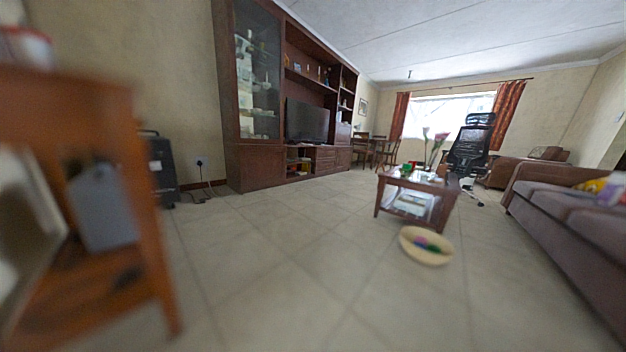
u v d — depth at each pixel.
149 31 1.251
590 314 0.707
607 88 2.209
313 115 2.428
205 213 1.271
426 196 1.725
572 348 0.575
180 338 0.513
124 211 0.592
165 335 0.518
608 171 1.321
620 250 0.593
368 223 1.328
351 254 0.953
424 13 1.894
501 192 2.719
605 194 0.850
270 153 1.824
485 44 2.355
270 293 0.681
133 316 0.561
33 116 0.260
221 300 0.637
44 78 0.260
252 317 0.588
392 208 1.362
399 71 3.472
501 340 0.581
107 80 0.288
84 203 0.520
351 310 0.641
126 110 0.321
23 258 0.516
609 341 0.607
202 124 1.654
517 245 1.191
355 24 2.170
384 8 1.871
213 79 1.633
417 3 1.768
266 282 0.730
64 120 0.282
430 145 4.092
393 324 0.604
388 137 4.747
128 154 0.337
